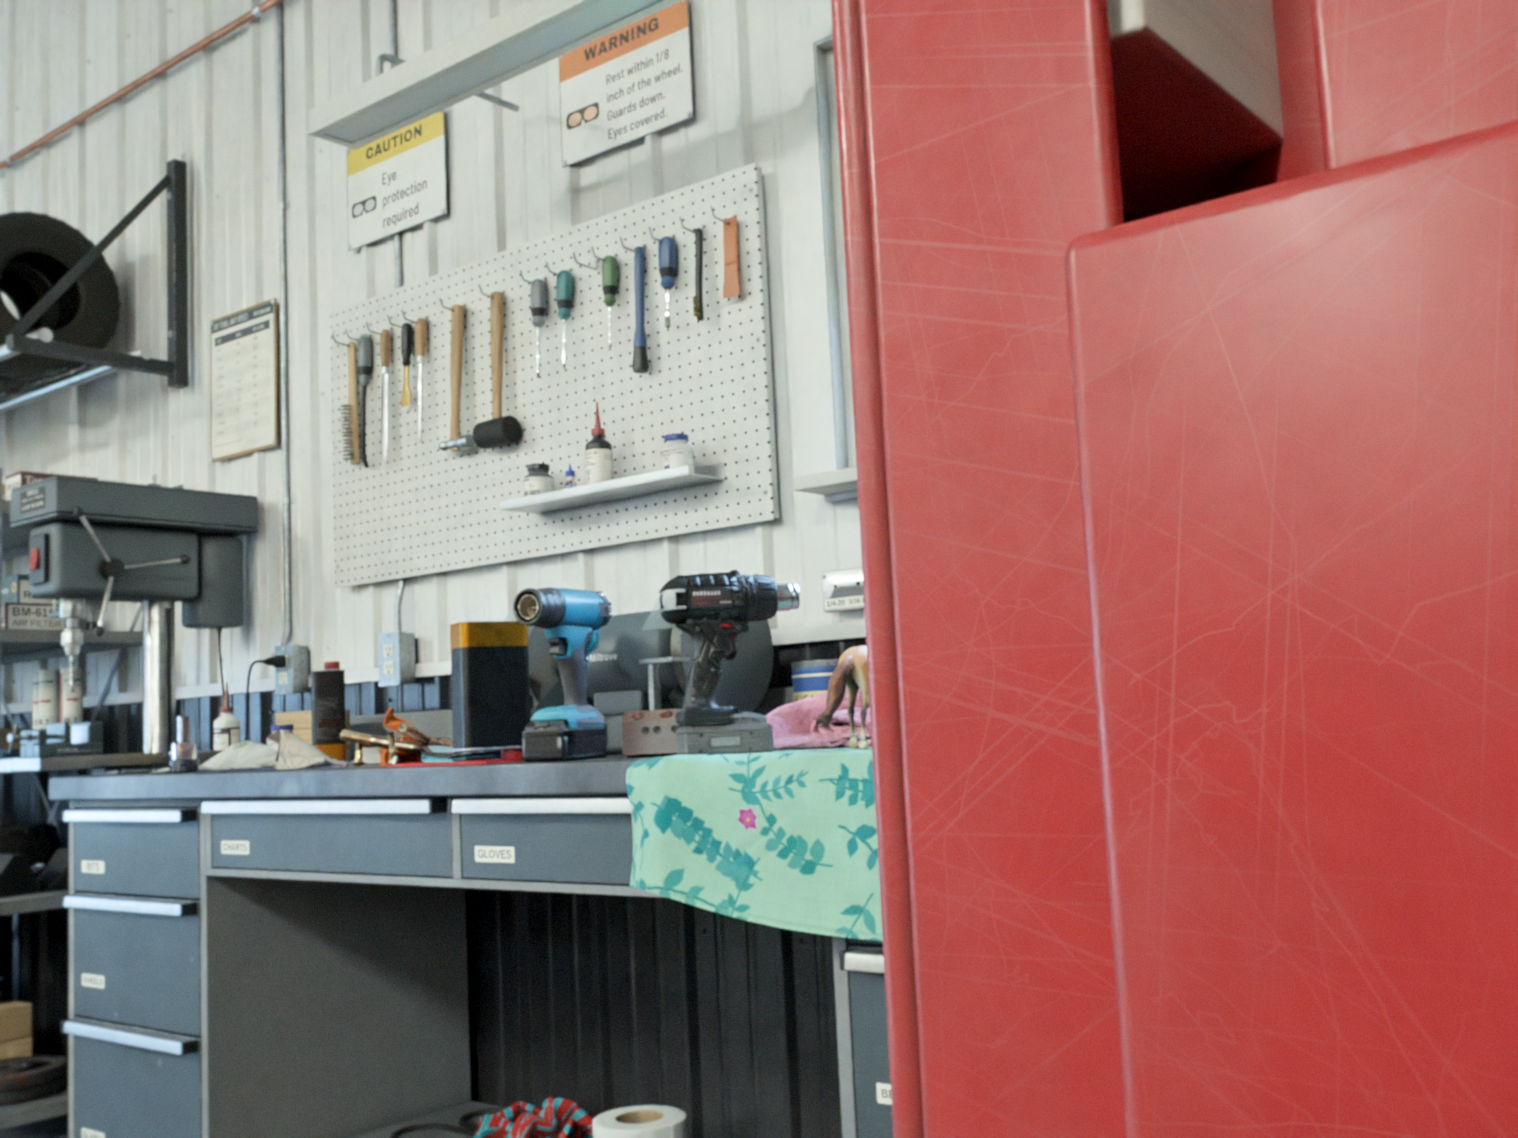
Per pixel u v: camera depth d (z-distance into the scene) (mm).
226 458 3751
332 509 3492
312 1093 2729
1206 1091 223
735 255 2661
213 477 3814
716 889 1753
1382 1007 208
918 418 309
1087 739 281
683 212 2778
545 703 2583
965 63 306
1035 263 294
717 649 1937
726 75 2780
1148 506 234
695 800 1787
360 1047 2820
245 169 3806
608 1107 2819
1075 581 285
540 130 3100
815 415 2606
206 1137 2563
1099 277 241
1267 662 220
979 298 301
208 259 3873
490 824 2145
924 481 307
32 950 4301
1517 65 254
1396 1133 206
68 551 3276
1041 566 289
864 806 1679
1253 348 224
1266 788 219
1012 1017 288
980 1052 292
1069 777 283
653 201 2828
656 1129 2352
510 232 3143
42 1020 4224
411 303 3281
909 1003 304
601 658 2492
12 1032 3931
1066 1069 280
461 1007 3018
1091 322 241
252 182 3748
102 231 4265
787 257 2662
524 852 2096
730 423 2677
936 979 299
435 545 3185
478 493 3105
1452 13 261
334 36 3588
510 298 3074
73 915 2894
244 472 3730
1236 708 223
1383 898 208
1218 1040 222
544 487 2889
